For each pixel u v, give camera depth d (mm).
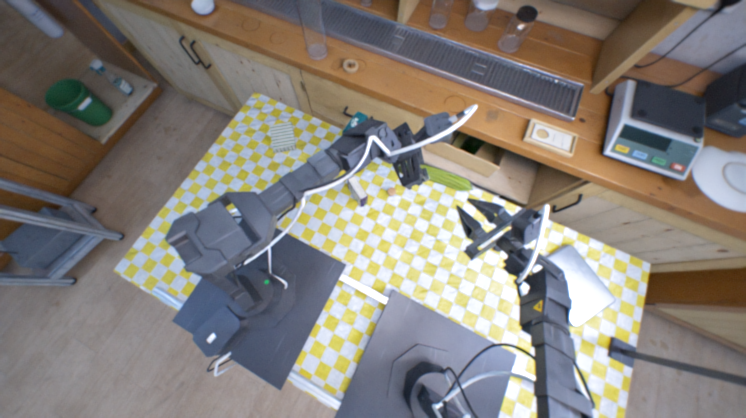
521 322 408
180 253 324
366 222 797
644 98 736
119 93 1740
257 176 851
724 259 830
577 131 800
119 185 1647
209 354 617
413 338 670
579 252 759
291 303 693
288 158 870
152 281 750
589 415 279
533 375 664
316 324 708
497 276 741
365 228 791
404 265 754
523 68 856
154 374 1315
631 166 760
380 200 818
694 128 699
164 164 1690
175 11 988
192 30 1041
